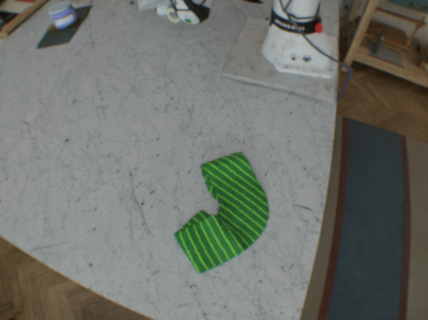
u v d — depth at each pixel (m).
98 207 0.522
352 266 1.238
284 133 0.596
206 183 0.539
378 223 1.339
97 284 0.448
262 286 0.443
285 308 0.422
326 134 0.593
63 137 0.611
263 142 0.586
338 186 1.460
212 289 0.444
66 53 0.781
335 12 0.864
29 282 1.228
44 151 0.594
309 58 0.642
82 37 0.820
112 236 0.493
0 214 0.514
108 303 1.193
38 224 0.504
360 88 1.841
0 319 1.126
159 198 0.530
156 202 0.526
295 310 0.419
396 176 1.473
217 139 0.593
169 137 0.599
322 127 0.603
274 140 0.588
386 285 1.171
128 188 0.542
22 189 0.545
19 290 1.204
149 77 0.696
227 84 0.674
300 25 0.569
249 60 0.695
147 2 0.749
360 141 1.602
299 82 0.652
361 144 1.591
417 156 1.537
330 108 0.630
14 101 0.688
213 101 0.647
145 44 0.771
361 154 1.556
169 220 0.507
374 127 1.655
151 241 0.488
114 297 0.437
